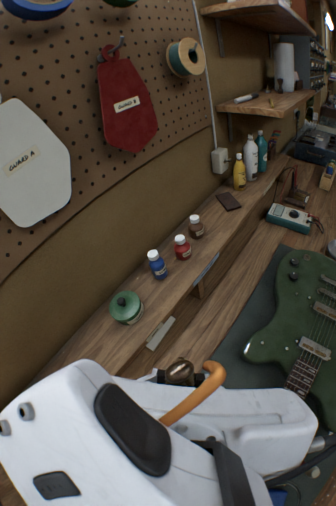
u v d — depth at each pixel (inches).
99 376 2.32
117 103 9.99
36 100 7.53
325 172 30.76
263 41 20.61
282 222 26.46
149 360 19.54
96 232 15.45
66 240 13.64
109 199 15.15
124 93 9.97
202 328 20.70
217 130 21.84
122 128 11.07
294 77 23.62
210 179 24.91
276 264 23.22
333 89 127.20
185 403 2.37
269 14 10.63
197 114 17.05
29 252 10.93
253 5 8.78
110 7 6.73
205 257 19.86
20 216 8.70
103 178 13.06
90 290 17.17
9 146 6.91
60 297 14.91
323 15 43.75
